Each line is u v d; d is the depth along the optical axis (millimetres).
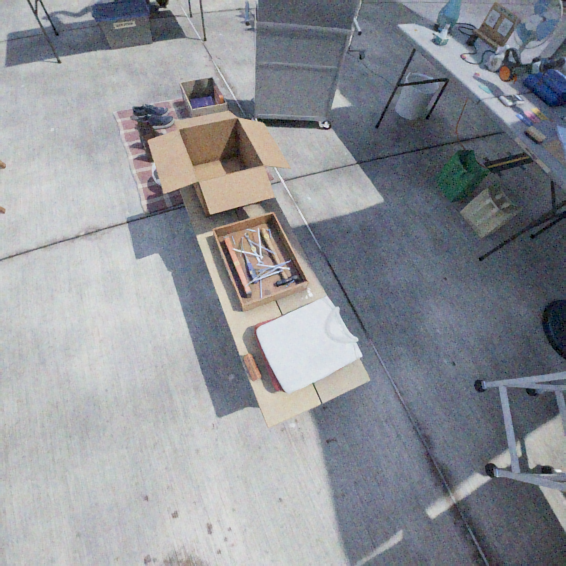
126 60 2566
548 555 1236
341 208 2009
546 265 1986
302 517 1239
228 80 2544
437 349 1637
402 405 1488
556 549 1248
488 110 1491
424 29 1820
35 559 1073
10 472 1192
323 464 1340
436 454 1398
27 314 1499
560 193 2349
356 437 1403
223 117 1340
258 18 1595
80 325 1505
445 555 1214
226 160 1515
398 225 1996
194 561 1133
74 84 2357
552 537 1270
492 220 1903
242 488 1268
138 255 1712
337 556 1185
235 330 1142
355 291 1745
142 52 2644
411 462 1374
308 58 1824
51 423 1296
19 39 2616
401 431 1432
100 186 1905
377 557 1194
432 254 1919
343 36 1707
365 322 1667
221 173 1473
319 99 2104
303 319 1080
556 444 1462
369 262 1842
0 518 1116
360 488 1308
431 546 1226
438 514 1284
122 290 1611
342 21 1631
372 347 1607
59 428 1291
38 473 1205
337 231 1921
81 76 2413
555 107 1572
